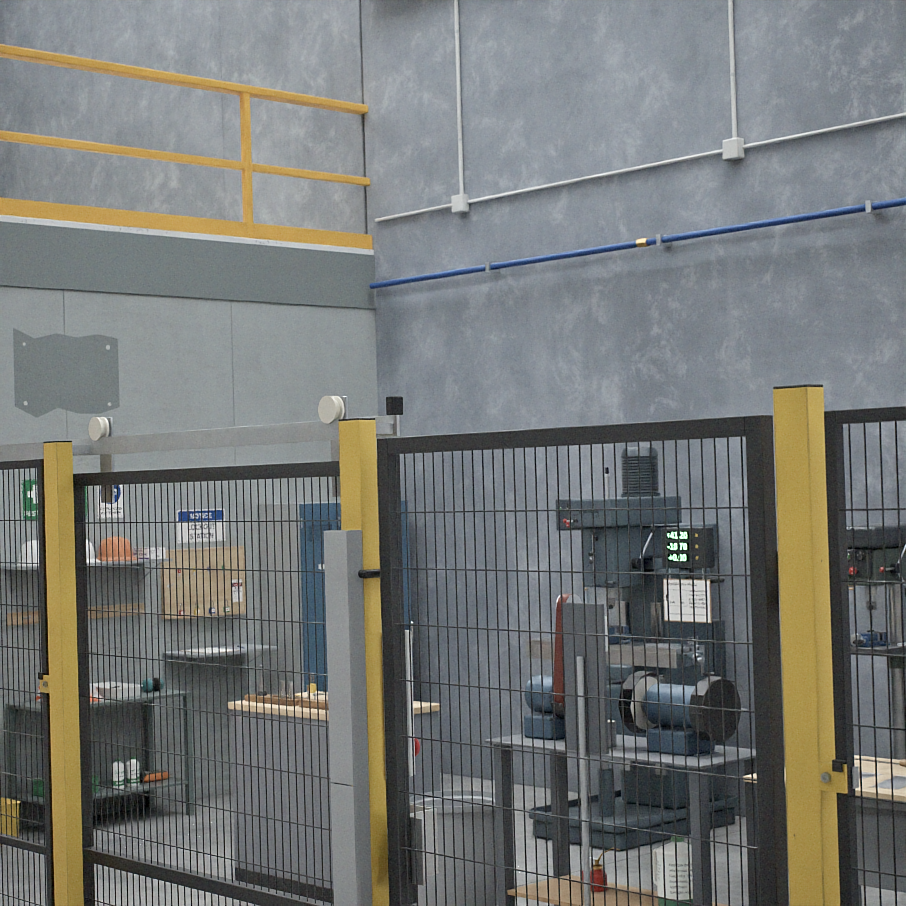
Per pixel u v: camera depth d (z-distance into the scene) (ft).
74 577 13.152
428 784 26.406
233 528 36.586
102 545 33.929
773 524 8.475
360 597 10.516
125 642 34.710
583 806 21.744
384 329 39.232
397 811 10.381
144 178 46.159
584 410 34.862
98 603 34.323
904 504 29.584
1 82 51.583
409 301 38.618
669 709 21.450
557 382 35.391
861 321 30.172
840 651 8.098
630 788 31.631
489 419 36.821
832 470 8.122
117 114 47.077
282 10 41.829
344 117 40.188
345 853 10.475
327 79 40.622
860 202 30.168
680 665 29.405
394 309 38.982
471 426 37.218
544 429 9.482
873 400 30.010
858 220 30.200
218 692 36.186
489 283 36.790
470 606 37.283
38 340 33.621
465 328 37.329
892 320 29.726
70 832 13.055
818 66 30.772
